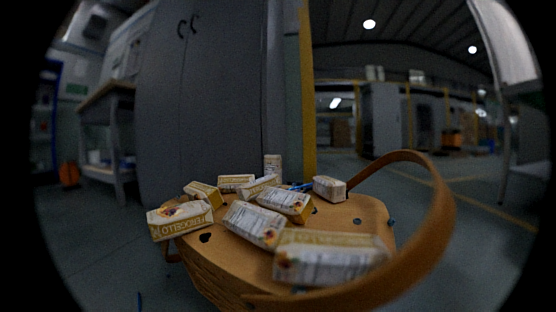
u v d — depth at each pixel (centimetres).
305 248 10.8
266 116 57.2
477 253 24.9
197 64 59.9
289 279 10.5
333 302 6.2
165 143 65.0
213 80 59.2
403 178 134.6
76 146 110.9
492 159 169.4
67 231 24.1
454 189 83.9
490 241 25.6
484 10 34.9
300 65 98.8
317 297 6.6
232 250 16.9
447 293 18.7
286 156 102.3
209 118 60.5
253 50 56.0
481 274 17.0
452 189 84.8
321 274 10.2
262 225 16.7
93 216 45.8
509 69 36.5
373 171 35.7
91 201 60.9
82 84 108.2
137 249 37.6
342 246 11.0
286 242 11.5
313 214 27.3
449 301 16.2
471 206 54.1
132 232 46.5
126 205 69.0
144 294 21.3
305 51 97.5
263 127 57.6
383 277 5.3
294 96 101.5
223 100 59.1
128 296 18.1
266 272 13.6
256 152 58.6
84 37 82.8
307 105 100.2
